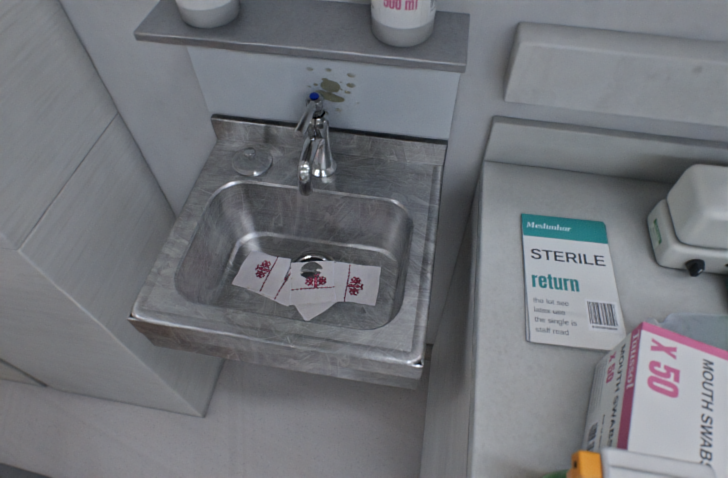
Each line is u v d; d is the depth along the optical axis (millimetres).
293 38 546
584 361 557
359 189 751
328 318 751
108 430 1346
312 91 705
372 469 1294
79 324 857
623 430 410
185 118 810
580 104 604
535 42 549
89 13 669
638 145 677
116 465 1291
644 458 290
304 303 762
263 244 834
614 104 595
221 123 784
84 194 759
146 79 753
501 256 645
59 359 1094
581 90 587
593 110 608
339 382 1438
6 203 615
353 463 1303
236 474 1283
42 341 993
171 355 1122
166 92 768
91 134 757
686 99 573
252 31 554
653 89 569
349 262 814
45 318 863
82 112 730
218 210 762
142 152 903
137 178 897
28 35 615
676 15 543
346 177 766
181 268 670
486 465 489
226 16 554
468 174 810
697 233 567
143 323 618
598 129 681
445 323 1054
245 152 762
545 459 493
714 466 380
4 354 1148
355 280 791
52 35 653
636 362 436
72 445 1321
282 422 1366
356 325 744
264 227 840
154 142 874
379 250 828
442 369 973
